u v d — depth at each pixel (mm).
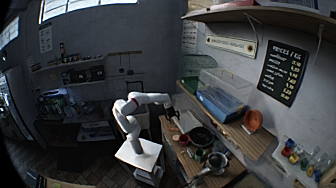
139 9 1290
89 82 1177
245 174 697
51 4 502
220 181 624
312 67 295
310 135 275
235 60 841
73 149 1141
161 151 1027
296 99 405
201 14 710
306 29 248
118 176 1079
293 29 355
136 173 1057
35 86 699
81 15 909
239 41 757
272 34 507
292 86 424
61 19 733
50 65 820
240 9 420
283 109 489
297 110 394
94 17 1032
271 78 560
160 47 1681
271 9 280
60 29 788
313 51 274
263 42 583
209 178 661
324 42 190
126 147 918
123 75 1579
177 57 1883
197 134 1136
